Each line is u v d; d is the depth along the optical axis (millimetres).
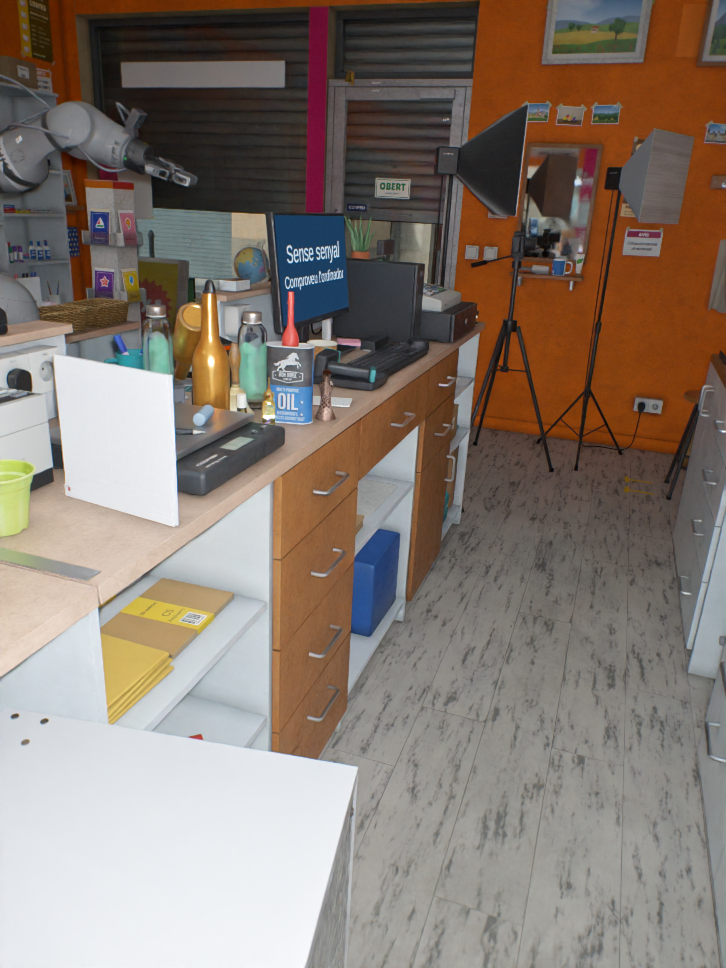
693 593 2443
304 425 1565
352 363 2078
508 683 2319
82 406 1070
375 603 2333
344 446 1660
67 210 5487
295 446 1428
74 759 742
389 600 2494
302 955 560
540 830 1771
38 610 827
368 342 2403
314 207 4978
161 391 989
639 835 1772
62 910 585
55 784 709
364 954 1456
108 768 732
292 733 1636
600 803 1862
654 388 4615
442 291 2804
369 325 2566
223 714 1536
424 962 1447
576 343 4687
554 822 1797
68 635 932
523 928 1526
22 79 4549
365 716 2135
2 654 751
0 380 1319
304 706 1685
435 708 2185
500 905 1574
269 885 616
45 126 1753
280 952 561
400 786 1884
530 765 1979
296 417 1562
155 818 676
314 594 1627
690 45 4000
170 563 1494
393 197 4806
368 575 2274
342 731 2070
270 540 1400
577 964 1458
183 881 615
